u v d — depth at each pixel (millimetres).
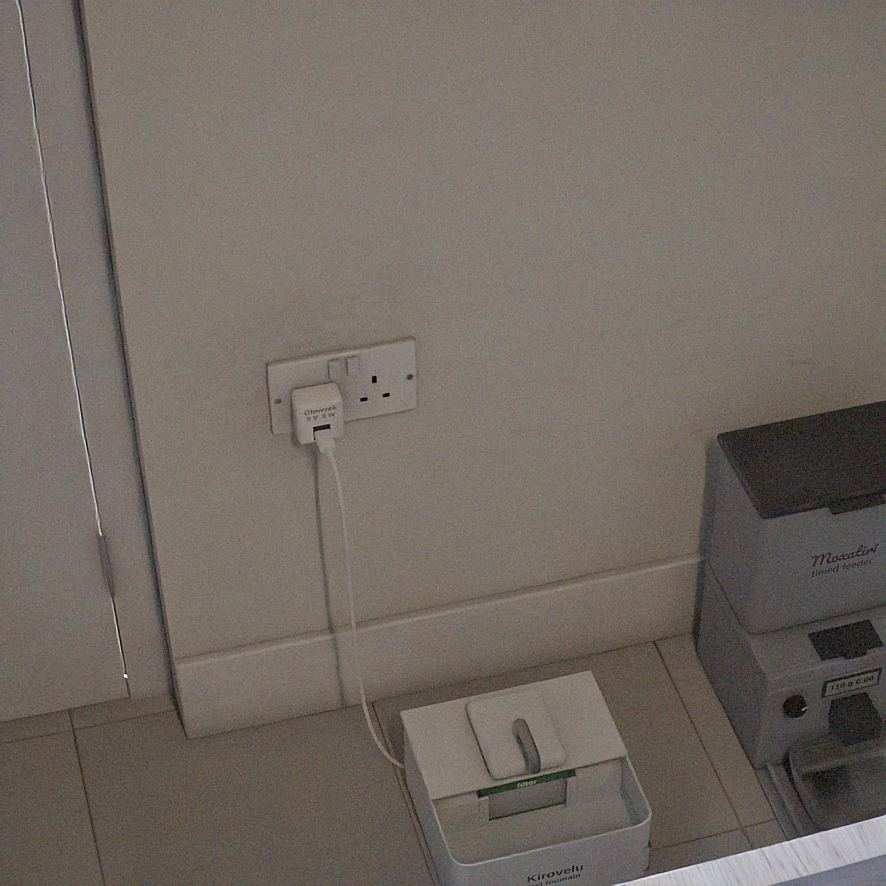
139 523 2126
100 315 1944
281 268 1893
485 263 1955
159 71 1724
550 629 2292
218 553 2101
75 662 2230
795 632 2159
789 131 1952
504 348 2030
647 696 2295
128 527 2125
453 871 2014
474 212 1913
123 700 2293
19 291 1900
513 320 2010
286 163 1821
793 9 1861
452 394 2050
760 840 2139
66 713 2278
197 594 2130
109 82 1717
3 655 2193
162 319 1893
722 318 2084
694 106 1903
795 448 2104
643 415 2141
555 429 2119
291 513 2093
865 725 2135
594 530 2231
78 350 1963
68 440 2030
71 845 2138
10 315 1915
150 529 2129
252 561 2121
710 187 1970
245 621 2174
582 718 2131
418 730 2121
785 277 2072
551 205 1932
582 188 1929
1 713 2249
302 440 1982
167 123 1760
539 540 2217
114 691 2275
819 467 2082
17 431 2005
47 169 1824
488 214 1919
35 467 2040
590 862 2049
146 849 2135
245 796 2190
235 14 1709
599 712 2137
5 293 1897
